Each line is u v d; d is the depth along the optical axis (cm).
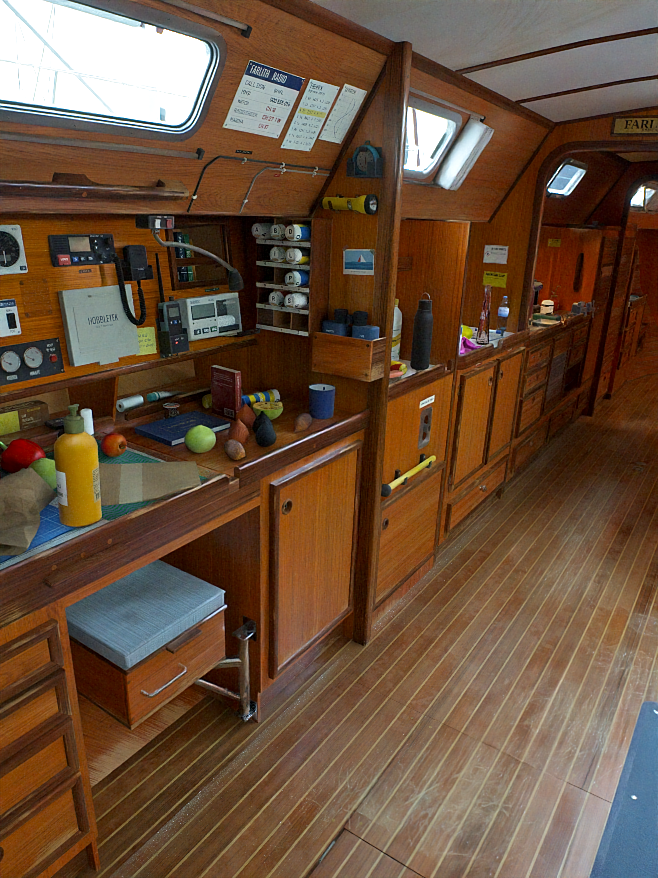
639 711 195.0
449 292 236.2
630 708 196.2
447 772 171.6
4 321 141.6
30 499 116.9
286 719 188.2
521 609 245.8
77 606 155.8
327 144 170.4
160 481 142.5
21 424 172.8
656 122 254.2
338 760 174.5
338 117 165.1
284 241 183.3
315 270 183.1
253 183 159.9
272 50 132.7
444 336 242.1
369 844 151.1
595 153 355.8
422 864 146.1
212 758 173.4
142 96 479.9
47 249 148.9
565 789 167.0
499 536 301.9
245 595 173.6
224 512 149.4
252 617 174.4
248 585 171.7
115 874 140.7
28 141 106.4
